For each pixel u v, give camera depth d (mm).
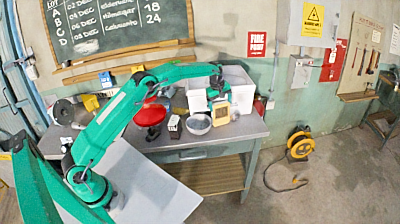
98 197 498
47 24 896
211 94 817
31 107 1223
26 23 844
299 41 1061
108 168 735
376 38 1167
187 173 1431
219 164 1482
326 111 1742
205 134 928
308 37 1044
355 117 1905
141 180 684
